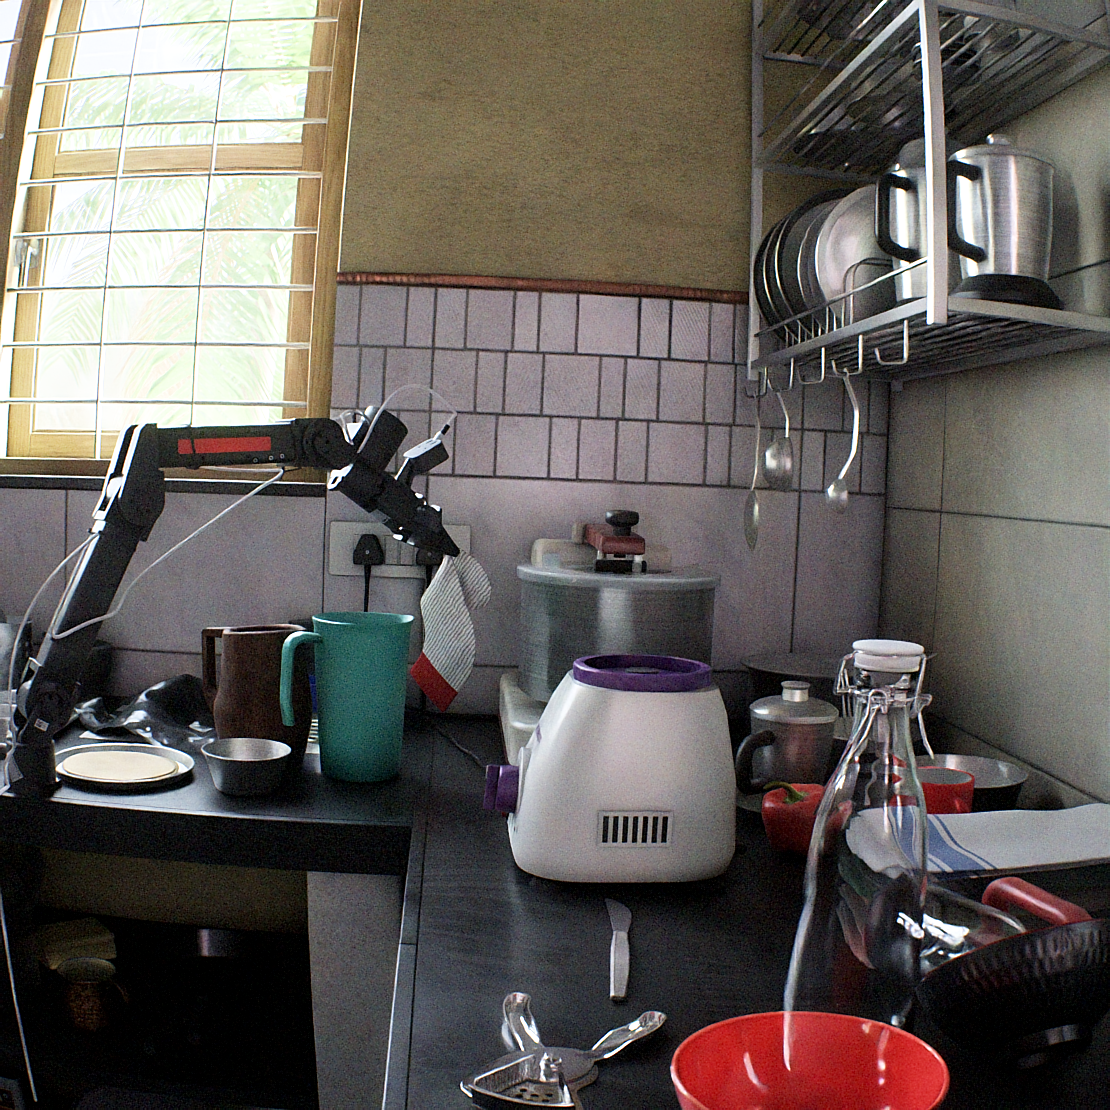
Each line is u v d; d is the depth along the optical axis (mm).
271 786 1317
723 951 917
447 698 1565
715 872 1071
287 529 1807
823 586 1883
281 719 1420
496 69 1793
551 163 1811
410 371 1808
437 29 1780
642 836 1047
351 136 1781
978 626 1507
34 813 1199
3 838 1198
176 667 1806
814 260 1552
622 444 1842
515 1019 776
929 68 1047
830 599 1886
